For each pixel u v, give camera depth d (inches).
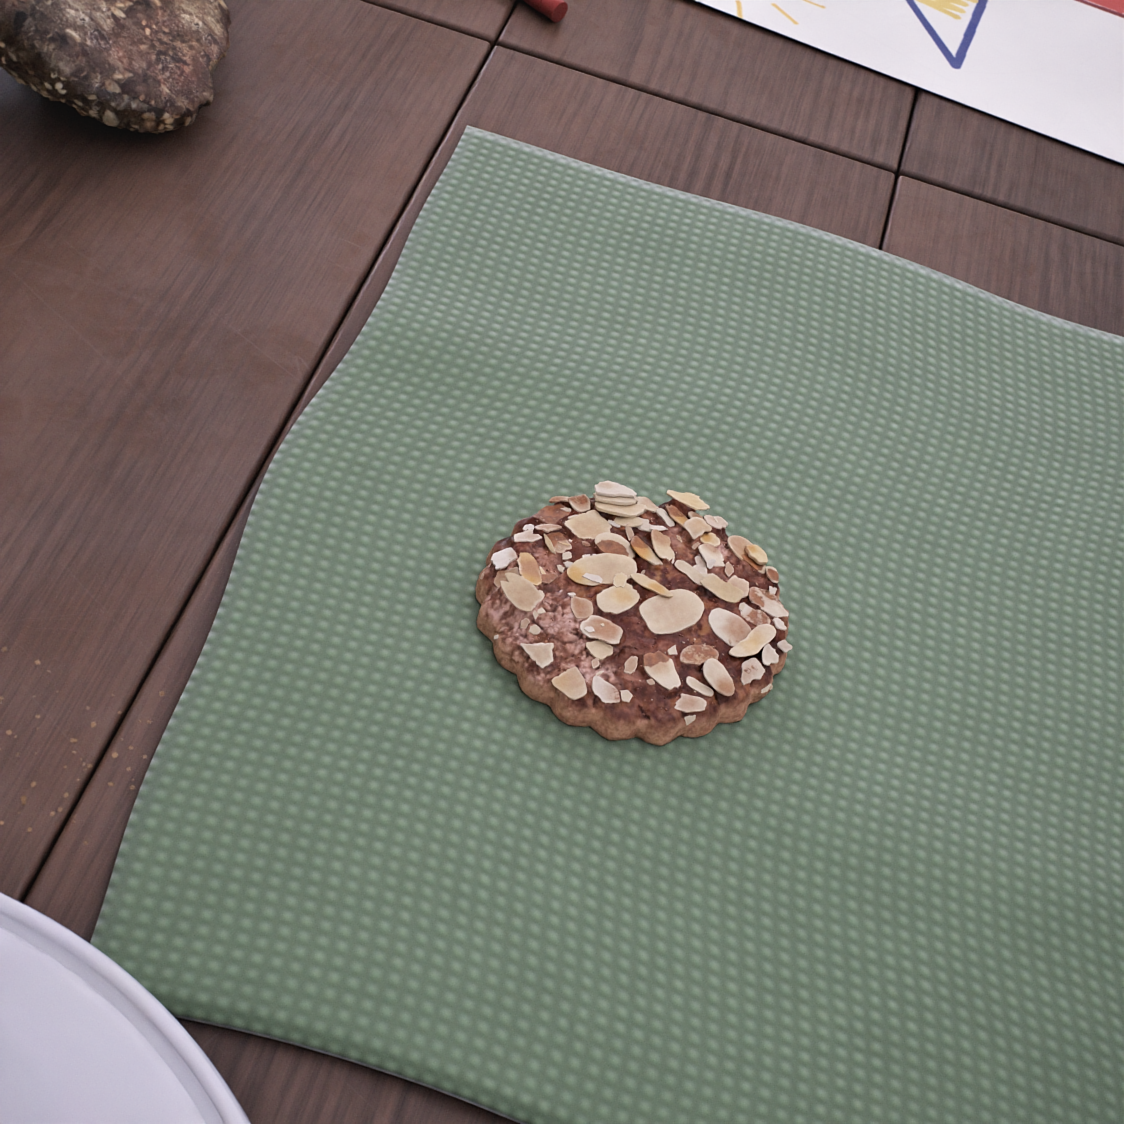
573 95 33.79
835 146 34.41
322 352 28.15
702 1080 21.20
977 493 28.75
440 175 31.46
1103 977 23.21
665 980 22.01
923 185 34.12
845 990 22.42
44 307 27.47
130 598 24.25
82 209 29.07
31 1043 16.91
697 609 25.07
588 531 25.71
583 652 24.37
